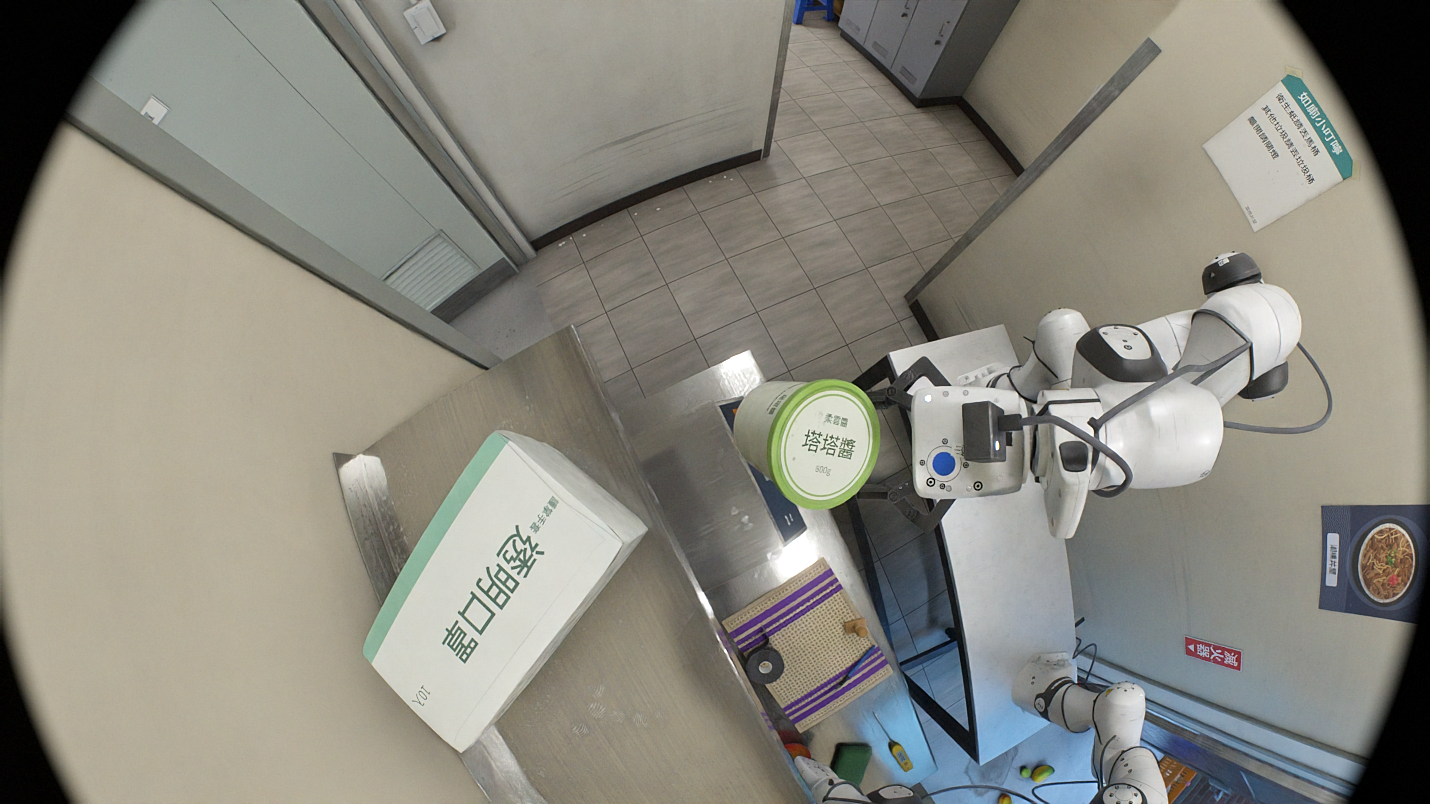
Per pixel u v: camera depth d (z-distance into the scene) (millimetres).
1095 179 628
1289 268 242
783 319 1745
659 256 1775
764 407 368
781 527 795
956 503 873
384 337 398
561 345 298
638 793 267
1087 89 1052
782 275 1764
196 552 116
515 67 855
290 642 160
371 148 772
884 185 1816
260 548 165
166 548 96
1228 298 209
